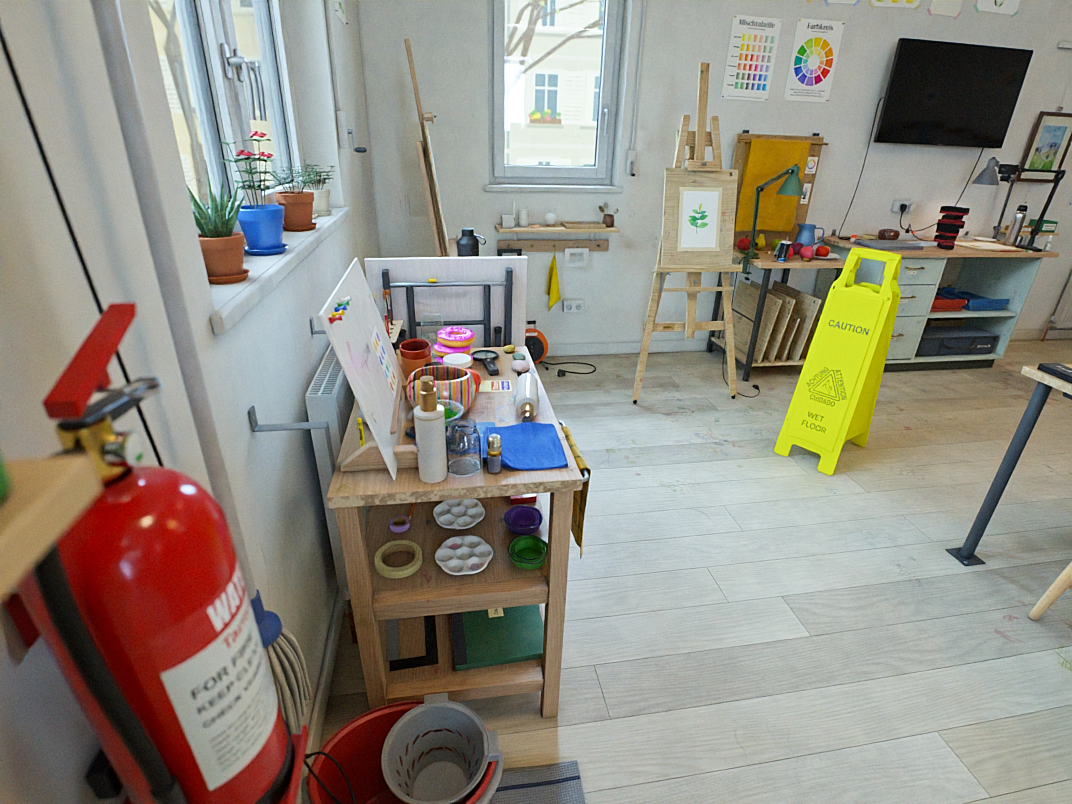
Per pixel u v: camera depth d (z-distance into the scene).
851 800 1.228
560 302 3.575
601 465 2.495
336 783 1.104
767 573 1.890
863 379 2.316
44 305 0.494
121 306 0.449
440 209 2.535
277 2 1.727
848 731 1.377
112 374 0.594
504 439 1.196
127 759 0.455
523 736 1.354
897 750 1.333
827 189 3.524
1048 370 1.637
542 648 1.391
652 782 1.260
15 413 0.454
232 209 1.019
